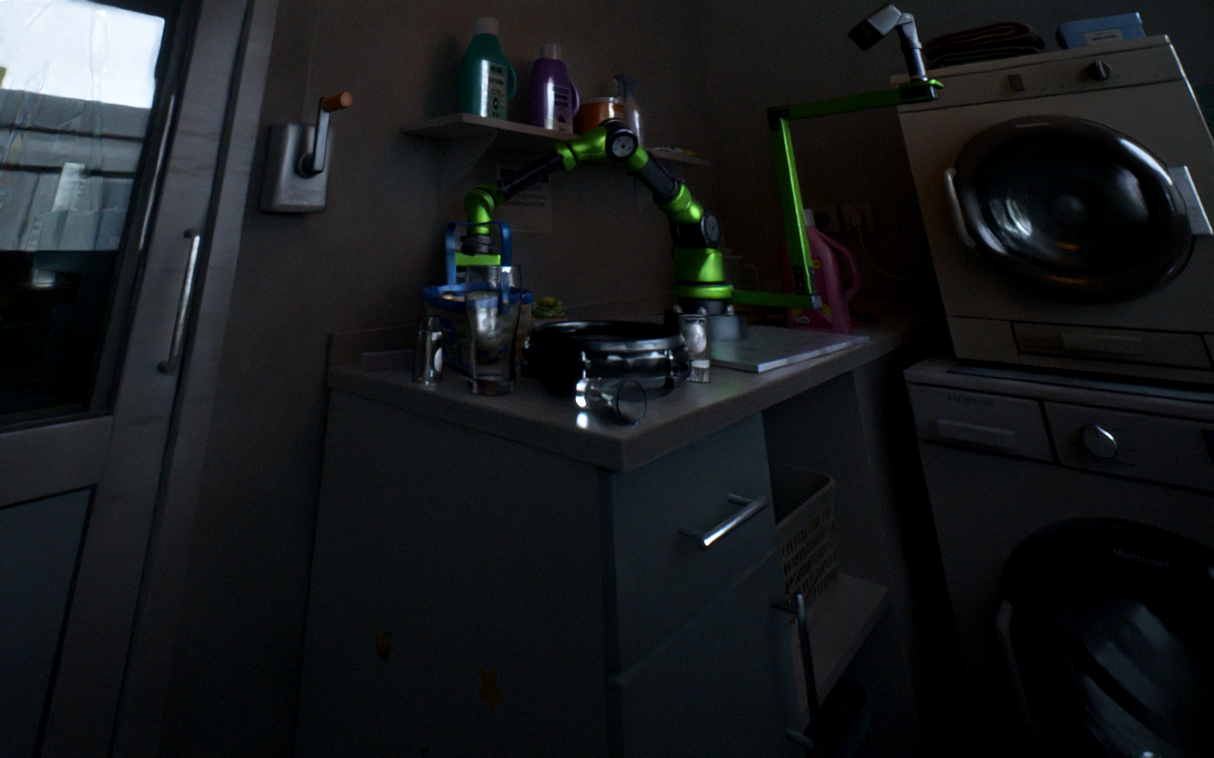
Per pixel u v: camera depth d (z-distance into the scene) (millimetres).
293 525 931
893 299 1773
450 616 737
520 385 891
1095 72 1229
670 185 1310
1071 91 1260
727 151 2234
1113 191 1397
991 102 1353
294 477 950
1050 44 1690
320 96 1152
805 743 741
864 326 1517
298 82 1127
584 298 1542
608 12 1982
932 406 1207
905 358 1530
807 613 1006
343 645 839
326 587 892
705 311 1252
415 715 732
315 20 1151
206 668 812
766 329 1376
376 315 1120
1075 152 1457
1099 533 998
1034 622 1014
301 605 912
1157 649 1181
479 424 781
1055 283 1166
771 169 2110
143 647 766
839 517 1208
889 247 1815
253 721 834
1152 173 1119
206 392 887
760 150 2154
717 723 672
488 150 1433
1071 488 1056
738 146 2212
